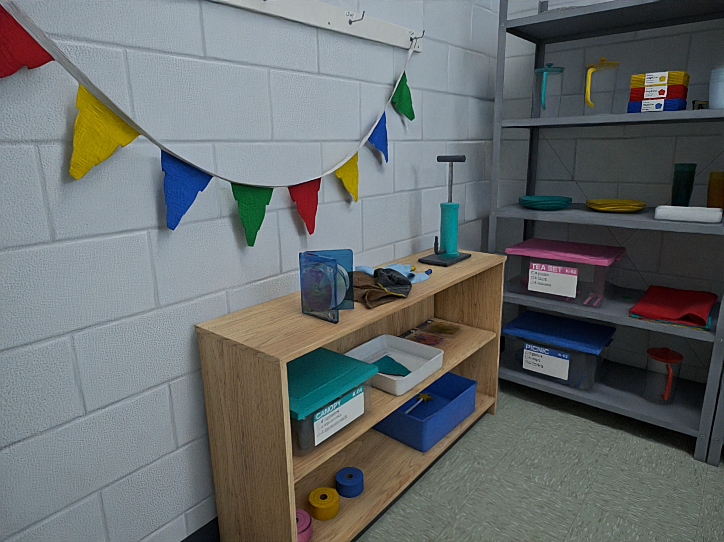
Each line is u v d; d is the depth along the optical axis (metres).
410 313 2.032
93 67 0.987
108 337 1.091
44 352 0.993
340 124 1.581
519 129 2.407
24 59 0.863
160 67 1.094
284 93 1.382
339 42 1.524
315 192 1.483
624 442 1.889
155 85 1.091
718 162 1.927
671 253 2.095
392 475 1.594
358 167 1.683
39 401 0.998
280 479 1.133
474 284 2.025
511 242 2.555
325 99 1.512
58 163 0.963
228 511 1.337
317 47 1.459
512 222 2.529
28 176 0.927
